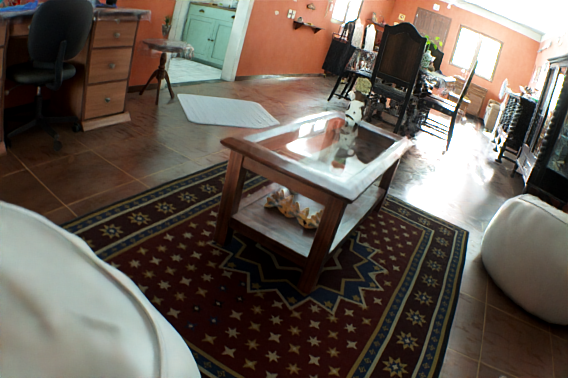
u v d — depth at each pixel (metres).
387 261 1.681
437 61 5.211
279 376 0.989
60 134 2.003
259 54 4.555
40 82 1.609
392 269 1.631
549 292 1.376
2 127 1.565
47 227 0.643
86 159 1.823
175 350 0.479
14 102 2.047
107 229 1.370
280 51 4.953
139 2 2.641
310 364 1.055
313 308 1.292
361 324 1.267
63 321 0.445
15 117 1.818
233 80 4.324
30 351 0.385
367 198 1.900
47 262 0.563
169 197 1.706
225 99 3.477
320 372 1.034
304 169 1.211
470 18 7.642
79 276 0.553
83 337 0.413
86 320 0.449
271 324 1.175
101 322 0.451
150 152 2.092
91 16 1.650
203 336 1.055
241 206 1.513
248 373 0.973
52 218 1.321
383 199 2.079
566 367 1.165
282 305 1.270
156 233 1.443
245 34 4.113
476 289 1.632
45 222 0.644
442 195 2.676
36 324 0.439
